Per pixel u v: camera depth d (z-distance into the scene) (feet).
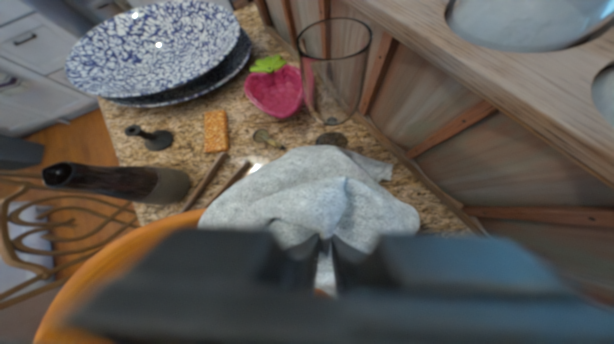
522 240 0.663
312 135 1.123
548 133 0.376
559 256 0.567
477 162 0.601
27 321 3.025
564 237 0.534
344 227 0.448
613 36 0.391
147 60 1.459
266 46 1.416
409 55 0.574
